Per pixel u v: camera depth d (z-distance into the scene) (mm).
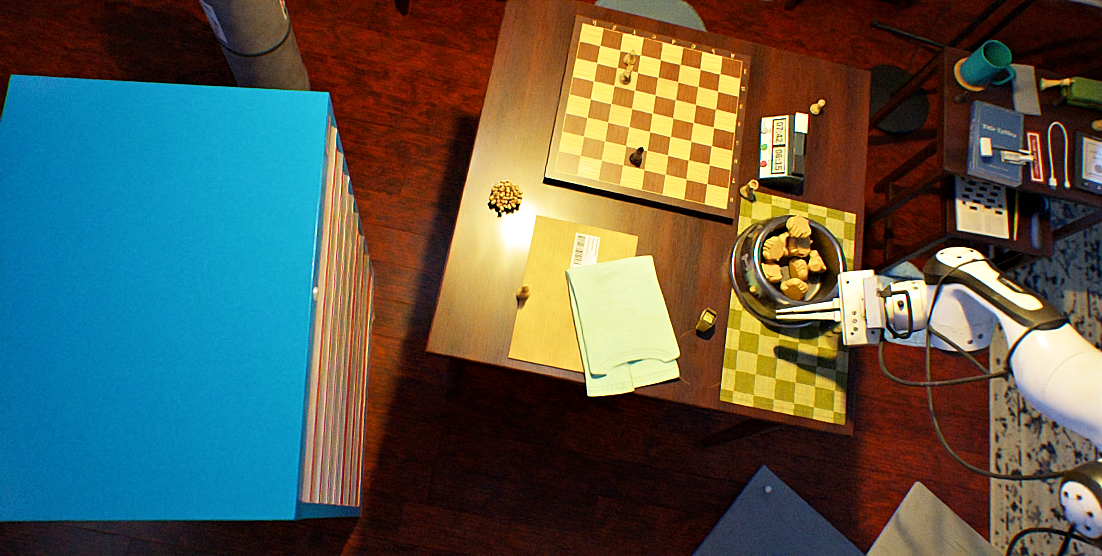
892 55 2721
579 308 1479
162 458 1077
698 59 1688
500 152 1582
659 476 2181
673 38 1695
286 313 1159
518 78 1637
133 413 1089
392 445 2110
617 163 1587
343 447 1651
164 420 1091
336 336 1436
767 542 2153
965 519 2263
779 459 2241
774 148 1628
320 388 1295
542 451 2159
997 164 1951
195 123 1227
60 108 1204
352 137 2357
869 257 2473
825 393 1522
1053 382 1009
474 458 2129
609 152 1592
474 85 2464
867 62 2697
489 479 2118
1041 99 2061
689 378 1496
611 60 1657
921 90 2670
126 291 1136
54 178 1171
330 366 1407
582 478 2152
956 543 1474
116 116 1213
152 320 1129
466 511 2085
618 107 1626
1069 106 2067
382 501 2064
